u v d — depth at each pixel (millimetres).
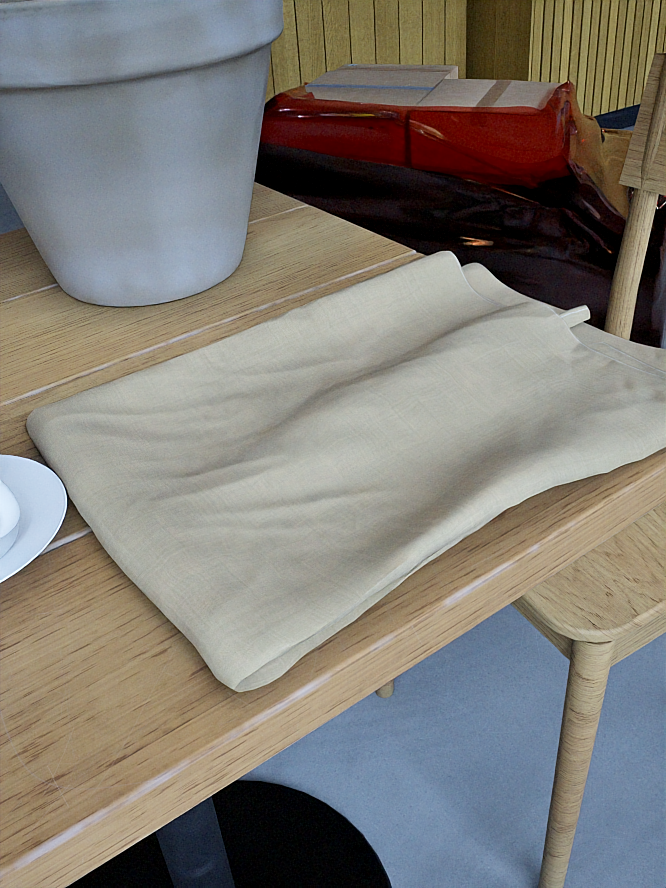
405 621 369
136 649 365
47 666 360
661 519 829
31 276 698
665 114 951
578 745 805
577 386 495
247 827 1069
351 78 1780
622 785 1105
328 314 561
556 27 2932
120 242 590
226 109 561
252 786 1121
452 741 1178
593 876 1010
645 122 973
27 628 379
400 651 370
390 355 535
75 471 437
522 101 1545
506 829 1067
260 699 340
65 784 313
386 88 1688
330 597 360
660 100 948
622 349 535
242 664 335
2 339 609
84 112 519
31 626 379
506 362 509
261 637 342
